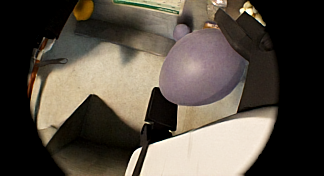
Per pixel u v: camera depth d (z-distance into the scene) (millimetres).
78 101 370
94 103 376
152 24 376
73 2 221
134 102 392
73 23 409
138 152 66
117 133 370
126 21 390
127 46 412
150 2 282
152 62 422
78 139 328
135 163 60
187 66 68
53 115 352
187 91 74
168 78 82
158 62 424
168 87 85
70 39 398
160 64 424
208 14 241
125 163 279
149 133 89
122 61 409
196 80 67
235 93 444
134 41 411
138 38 415
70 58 388
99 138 361
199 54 64
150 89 406
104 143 360
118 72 401
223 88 67
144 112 391
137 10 326
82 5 276
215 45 62
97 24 405
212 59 62
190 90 73
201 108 417
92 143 336
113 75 398
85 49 400
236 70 62
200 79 66
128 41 409
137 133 378
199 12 279
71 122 284
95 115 371
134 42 411
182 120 402
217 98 74
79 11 278
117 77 398
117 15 366
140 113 389
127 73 405
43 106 351
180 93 79
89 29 399
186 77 70
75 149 268
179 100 86
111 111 379
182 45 74
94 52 402
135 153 71
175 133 393
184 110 409
